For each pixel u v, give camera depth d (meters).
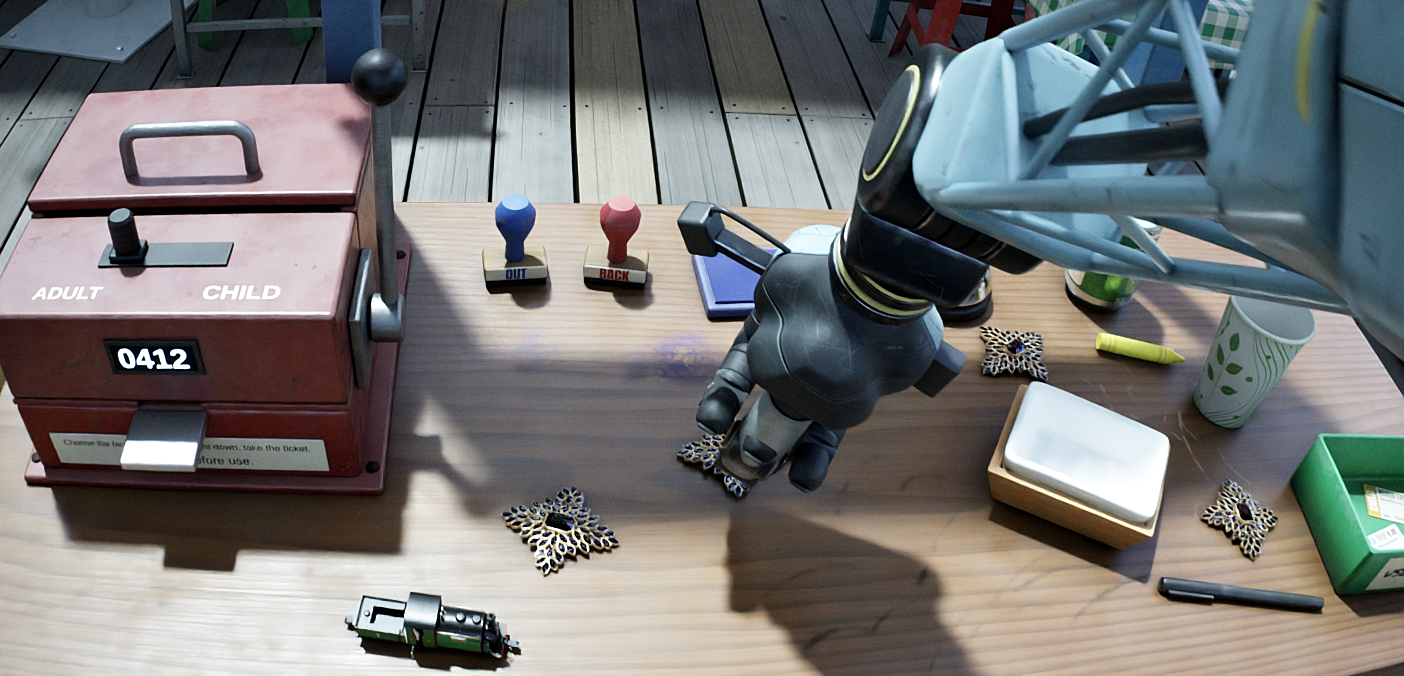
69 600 0.590
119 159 0.660
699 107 2.698
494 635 0.610
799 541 0.715
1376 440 0.782
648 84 2.751
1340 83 0.163
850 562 0.707
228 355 0.604
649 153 2.522
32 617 0.574
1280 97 0.175
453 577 0.658
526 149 2.475
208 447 0.653
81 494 0.650
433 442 0.734
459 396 0.768
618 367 0.810
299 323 0.596
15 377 0.590
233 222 0.645
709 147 2.571
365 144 0.701
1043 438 0.778
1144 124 0.382
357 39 0.765
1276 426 0.856
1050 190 0.284
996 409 0.829
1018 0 3.508
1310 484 0.777
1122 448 0.768
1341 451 0.788
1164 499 0.780
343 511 0.680
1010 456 0.725
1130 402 0.854
